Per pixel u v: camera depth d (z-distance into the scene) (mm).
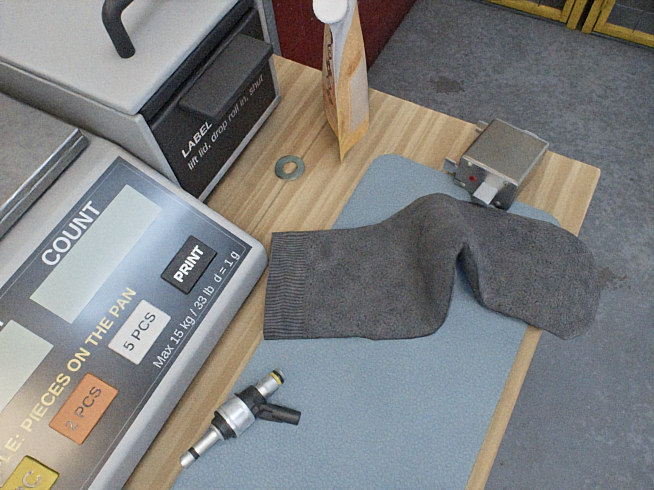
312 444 311
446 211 335
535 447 1130
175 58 303
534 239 357
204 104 314
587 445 1126
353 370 331
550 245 355
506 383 326
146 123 301
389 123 432
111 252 309
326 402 323
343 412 319
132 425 291
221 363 343
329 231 372
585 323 352
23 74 320
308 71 467
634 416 1148
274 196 404
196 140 350
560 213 381
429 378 326
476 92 1631
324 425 316
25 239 298
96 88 294
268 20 807
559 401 1173
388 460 305
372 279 352
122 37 293
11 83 343
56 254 300
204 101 315
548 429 1146
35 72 308
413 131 427
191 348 312
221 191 410
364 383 327
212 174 386
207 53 326
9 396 274
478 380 323
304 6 1170
